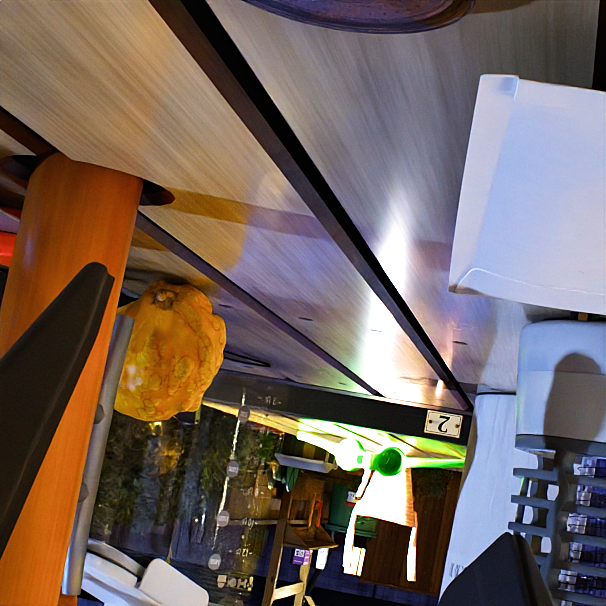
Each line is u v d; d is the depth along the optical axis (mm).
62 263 404
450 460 2357
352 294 571
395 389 1057
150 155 372
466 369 802
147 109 321
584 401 503
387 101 279
